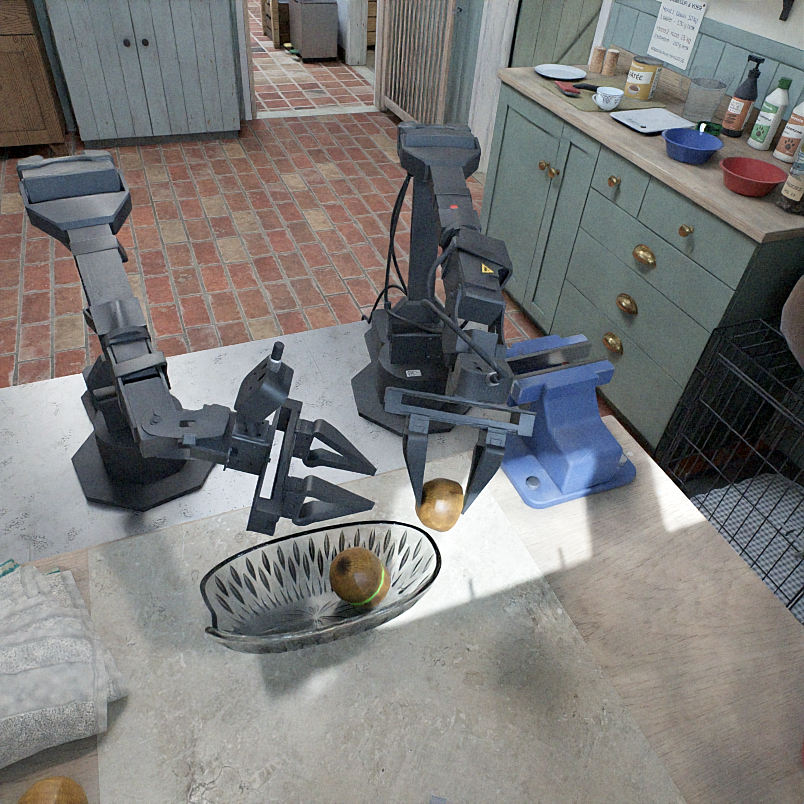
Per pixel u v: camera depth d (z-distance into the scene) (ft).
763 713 2.083
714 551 2.553
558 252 7.571
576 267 7.265
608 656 2.194
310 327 8.393
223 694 2.005
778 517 6.236
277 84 15.836
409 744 1.932
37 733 1.793
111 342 1.984
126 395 1.910
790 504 6.380
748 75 6.211
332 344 3.999
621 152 6.166
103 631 2.131
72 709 1.827
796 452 6.945
